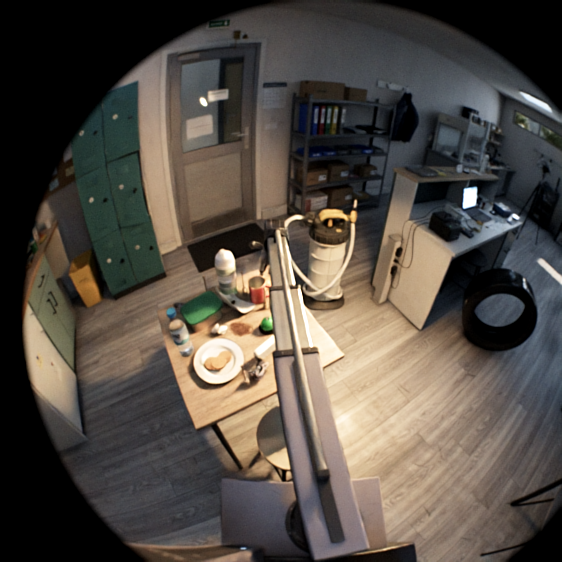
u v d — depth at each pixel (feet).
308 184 9.319
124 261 6.274
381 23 5.908
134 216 5.576
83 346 5.516
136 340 6.011
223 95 6.262
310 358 1.849
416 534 3.670
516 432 5.107
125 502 3.259
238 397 2.921
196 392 2.881
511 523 3.472
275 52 5.953
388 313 7.484
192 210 8.457
